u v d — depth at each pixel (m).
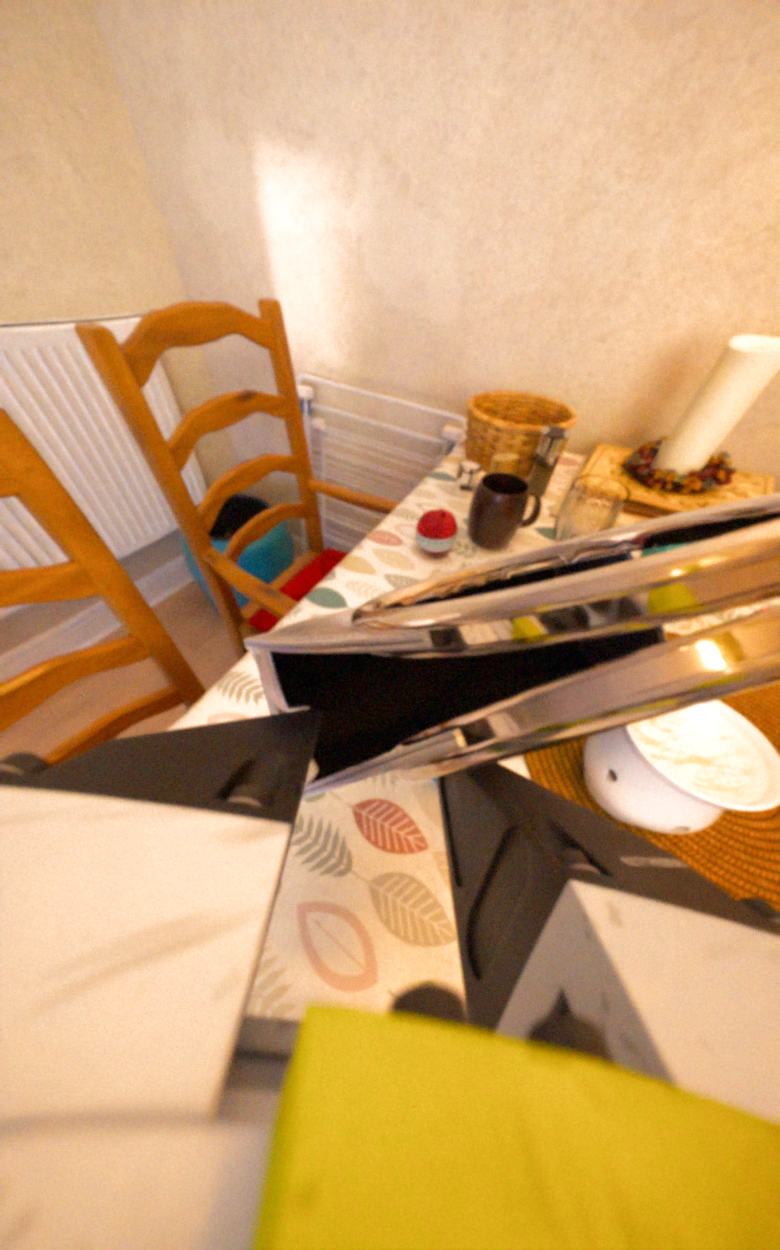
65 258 1.034
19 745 1.175
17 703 0.458
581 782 0.370
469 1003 0.066
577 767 0.379
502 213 0.777
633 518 0.697
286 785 0.058
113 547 1.291
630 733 0.288
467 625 0.059
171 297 1.237
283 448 1.446
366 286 0.967
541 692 0.054
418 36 0.732
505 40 0.688
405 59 0.751
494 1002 0.059
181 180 1.073
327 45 0.797
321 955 0.285
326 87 0.824
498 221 0.785
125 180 1.083
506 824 0.065
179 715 1.248
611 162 0.688
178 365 1.319
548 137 0.707
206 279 1.196
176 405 1.286
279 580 1.055
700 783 0.282
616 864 0.059
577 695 0.052
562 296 0.795
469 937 0.071
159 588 1.575
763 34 0.597
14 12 0.912
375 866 0.320
